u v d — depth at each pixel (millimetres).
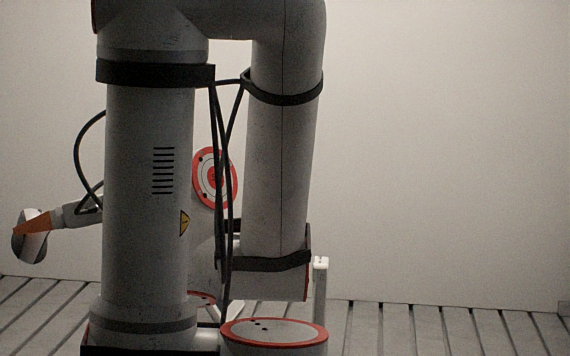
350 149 2423
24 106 2459
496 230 2423
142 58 1243
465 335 2239
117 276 1300
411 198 2427
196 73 1271
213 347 1324
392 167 2421
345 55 2398
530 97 2383
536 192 2407
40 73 2448
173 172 1285
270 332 1350
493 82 2384
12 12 2435
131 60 1245
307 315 2328
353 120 2414
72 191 2476
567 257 2420
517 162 2402
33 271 2505
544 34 2364
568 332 2322
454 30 2376
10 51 2446
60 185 2476
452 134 2404
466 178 2413
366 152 2421
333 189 2436
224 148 1334
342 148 2424
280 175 1403
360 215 2439
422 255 2441
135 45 1242
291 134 1368
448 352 2168
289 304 2455
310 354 1317
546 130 2389
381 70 2397
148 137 1269
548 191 2405
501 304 2442
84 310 2274
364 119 2413
